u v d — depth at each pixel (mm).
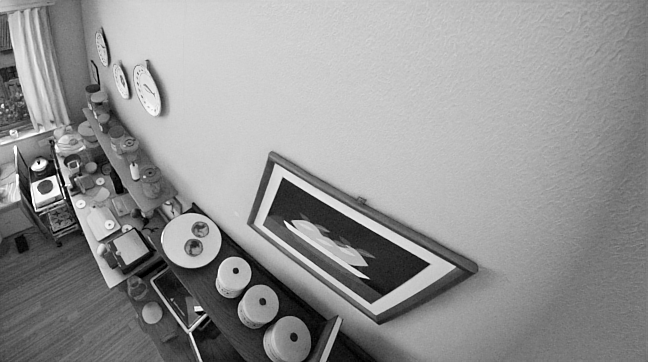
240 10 496
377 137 300
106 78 1492
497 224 150
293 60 415
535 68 132
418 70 246
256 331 385
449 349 159
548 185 114
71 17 1761
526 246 120
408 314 224
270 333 343
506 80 156
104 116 1325
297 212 435
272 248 525
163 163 1010
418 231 235
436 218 215
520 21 141
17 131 1634
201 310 687
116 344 802
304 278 437
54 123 1866
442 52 218
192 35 645
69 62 1832
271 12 436
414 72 251
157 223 1150
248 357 324
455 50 205
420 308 210
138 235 991
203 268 588
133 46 993
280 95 449
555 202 106
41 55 1574
